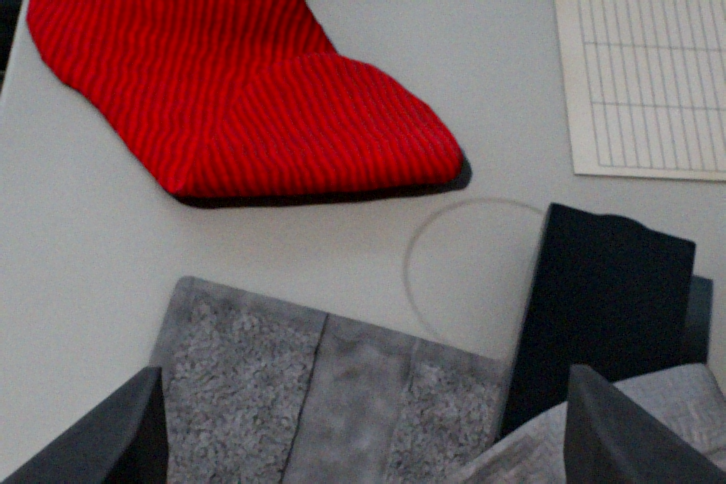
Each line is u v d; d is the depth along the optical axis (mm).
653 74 567
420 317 500
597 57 569
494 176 535
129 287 496
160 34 544
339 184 514
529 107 554
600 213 530
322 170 513
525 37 572
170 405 470
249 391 475
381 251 513
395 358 485
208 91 539
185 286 494
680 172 542
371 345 487
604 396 117
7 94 535
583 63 566
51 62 541
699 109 559
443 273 511
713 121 557
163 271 501
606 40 574
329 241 513
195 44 545
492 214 526
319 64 538
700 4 588
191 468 459
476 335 498
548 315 472
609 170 540
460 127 546
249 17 541
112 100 533
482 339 498
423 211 524
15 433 464
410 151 521
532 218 526
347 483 461
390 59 560
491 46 568
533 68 564
